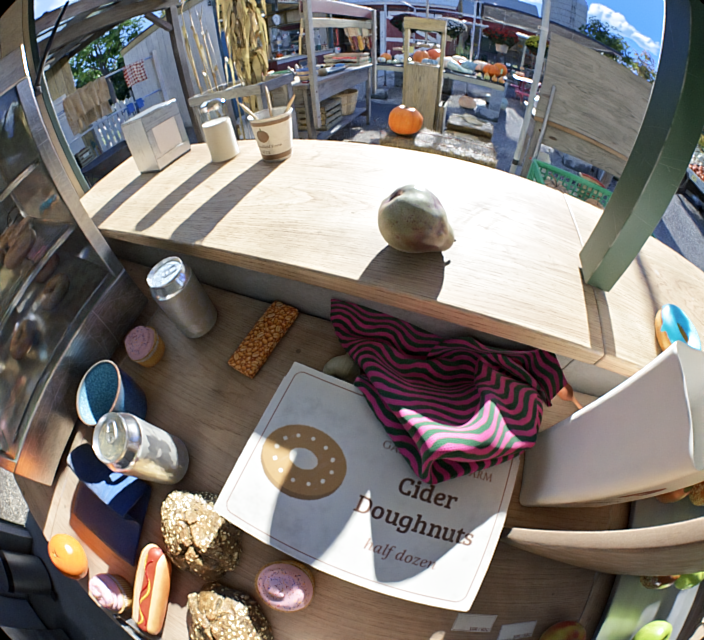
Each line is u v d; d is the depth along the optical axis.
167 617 0.168
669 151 0.114
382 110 3.740
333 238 0.324
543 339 0.250
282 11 4.534
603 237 0.240
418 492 0.231
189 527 0.223
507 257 0.305
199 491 0.268
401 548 0.202
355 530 0.213
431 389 0.310
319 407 0.281
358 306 0.368
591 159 1.465
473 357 0.364
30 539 0.550
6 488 0.690
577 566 0.195
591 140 1.330
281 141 0.427
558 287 0.279
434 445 0.211
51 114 0.300
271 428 0.269
